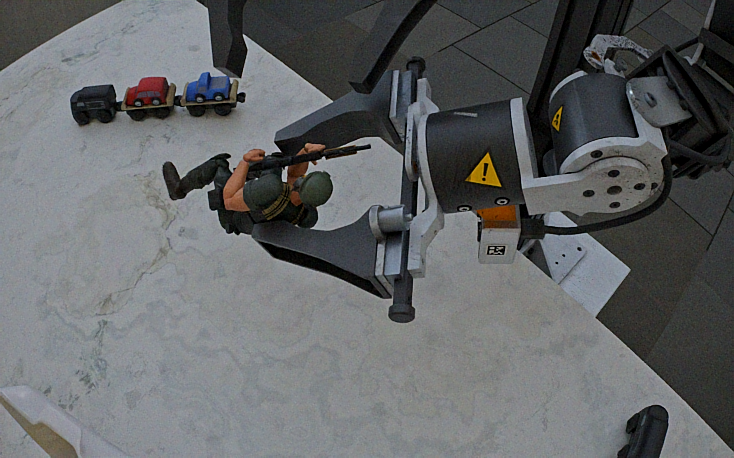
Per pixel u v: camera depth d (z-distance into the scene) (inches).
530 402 17.22
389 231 10.71
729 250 59.55
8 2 35.43
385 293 11.08
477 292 19.63
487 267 20.28
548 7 89.45
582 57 20.60
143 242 20.16
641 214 12.11
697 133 10.65
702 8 102.93
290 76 26.17
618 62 10.38
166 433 15.98
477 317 19.04
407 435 16.48
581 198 10.25
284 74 26.25
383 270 10.55
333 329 18.53
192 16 29.35
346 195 21.95
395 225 10.55
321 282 19.58
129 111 23.69
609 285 33.85
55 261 19.38
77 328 17.83
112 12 29.92
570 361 18.12
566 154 9.94
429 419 16.81
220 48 12.79
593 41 10.46
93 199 21.25
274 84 25.77
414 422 16.74
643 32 88.90
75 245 19.88
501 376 17.76
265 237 12.11
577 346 18.47
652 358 50.69
